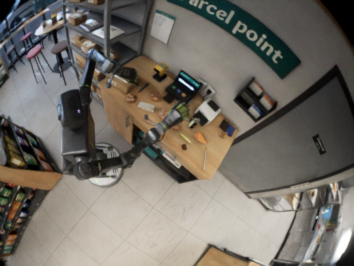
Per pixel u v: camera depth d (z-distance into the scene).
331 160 0.678
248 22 0.590
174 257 1.604
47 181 1.292
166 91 1.291
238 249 1.811
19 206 0.903
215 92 1.239
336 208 1.288
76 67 1.608
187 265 1.585
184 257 1.629
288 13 0.349
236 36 0.727
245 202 2.124
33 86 1.832
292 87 0.704
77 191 1.610
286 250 1.679
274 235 2.027
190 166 1.207
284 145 1.069
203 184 2.064
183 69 1.267
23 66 1.857
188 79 1.216
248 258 1.047
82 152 0.673
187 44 1.029
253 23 0.573
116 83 1.129
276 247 1.937
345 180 1.232
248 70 0.878
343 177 0.570
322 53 0.349
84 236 1.418
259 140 1.263
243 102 1.070
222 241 1.820
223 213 1.982
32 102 1.751
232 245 1.822
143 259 1.504
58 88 1.973
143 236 1.634
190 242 1.732
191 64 1.170
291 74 0.648
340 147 0.542
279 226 2.121
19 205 0.900
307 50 0.435
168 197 1.892
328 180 0.778
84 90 0.789
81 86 0.785
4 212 0.607
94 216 1.565
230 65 0.948
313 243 1.195
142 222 1.700
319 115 0.631
